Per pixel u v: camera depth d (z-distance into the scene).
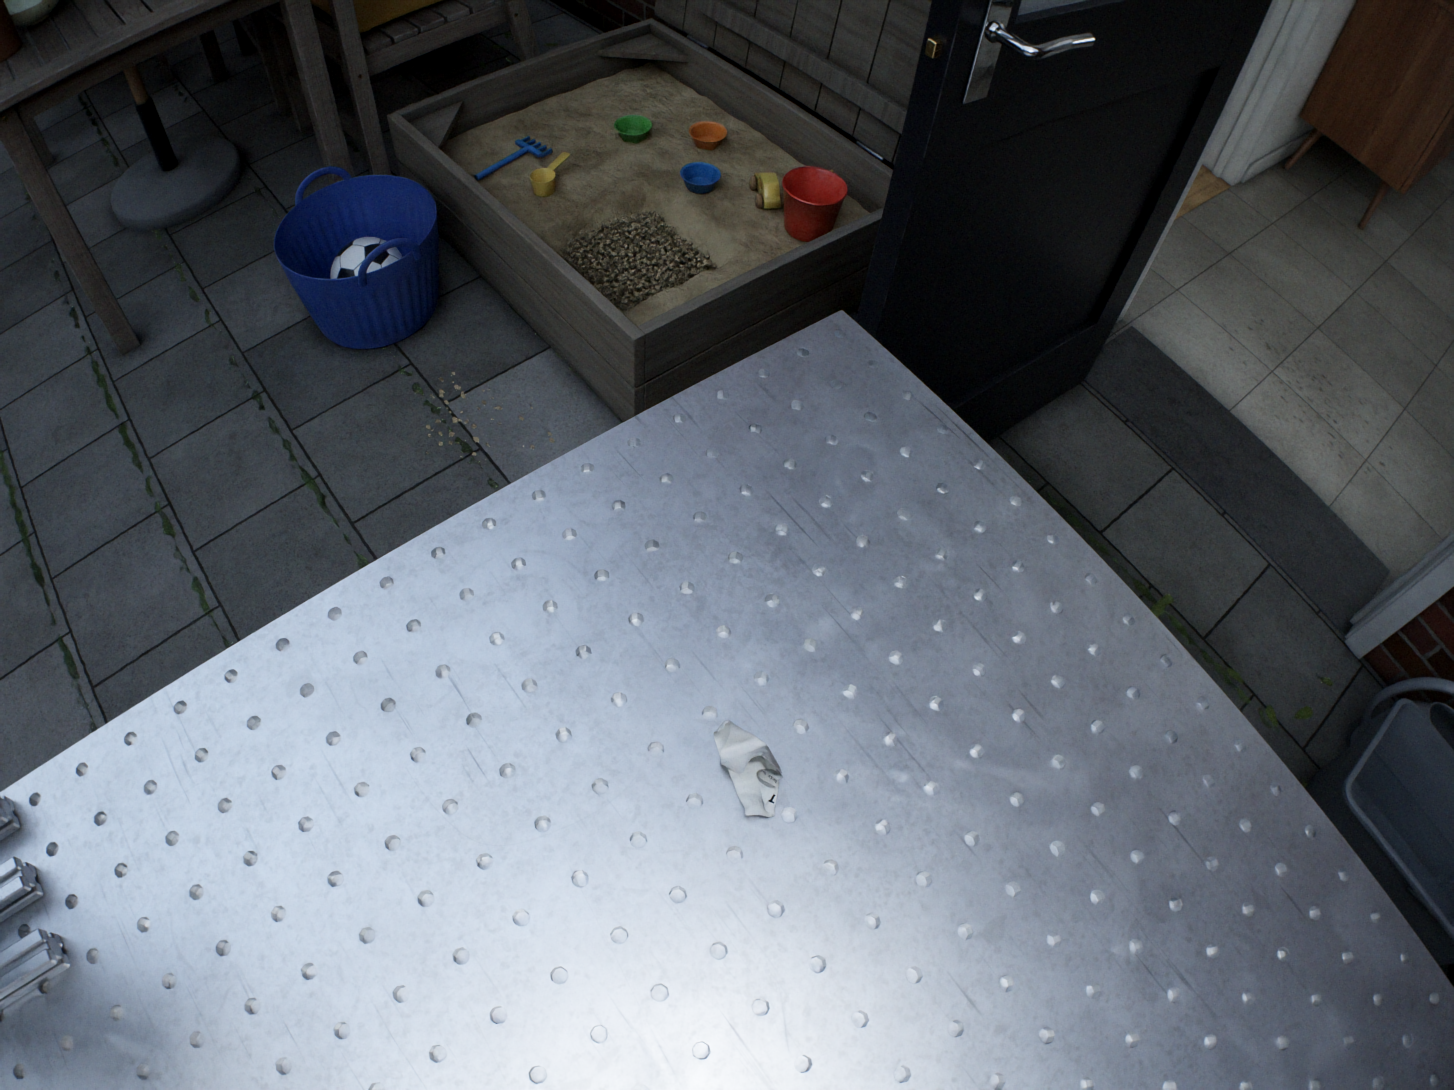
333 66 2.581
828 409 0.852
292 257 1.884
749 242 1.899
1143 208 1.414
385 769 0.691
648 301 1.810
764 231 1.919
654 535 0.786
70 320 2.054
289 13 1.605
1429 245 2.296
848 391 0.863
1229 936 0.615
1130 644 0.735
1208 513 1.751
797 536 0.785
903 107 1.733
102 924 0.628
